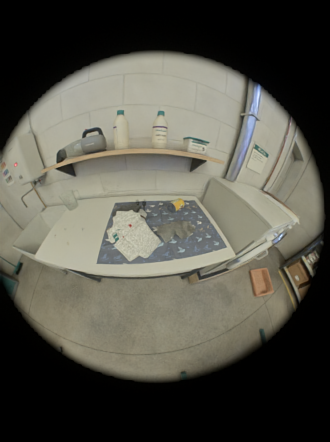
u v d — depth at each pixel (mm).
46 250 301
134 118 363
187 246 417
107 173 592
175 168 625
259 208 323
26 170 245
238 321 474
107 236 433
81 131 343
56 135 292
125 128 316
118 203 658
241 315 520
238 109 263
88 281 859
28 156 222
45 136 255
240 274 960
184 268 337
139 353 326
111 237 422
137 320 619
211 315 624
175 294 862
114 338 422
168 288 919
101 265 320
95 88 169
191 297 824
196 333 489
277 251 1124
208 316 622
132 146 488
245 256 421
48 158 374
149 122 391
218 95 227
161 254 383
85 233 431
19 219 660
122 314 649
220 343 328
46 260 263
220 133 426
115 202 669
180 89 236
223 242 433
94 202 663
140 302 779
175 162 592
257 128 321
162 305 765
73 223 476
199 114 349
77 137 362
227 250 394
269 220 252
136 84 205
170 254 385
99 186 653
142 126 405
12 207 475
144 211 577
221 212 570
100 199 698
